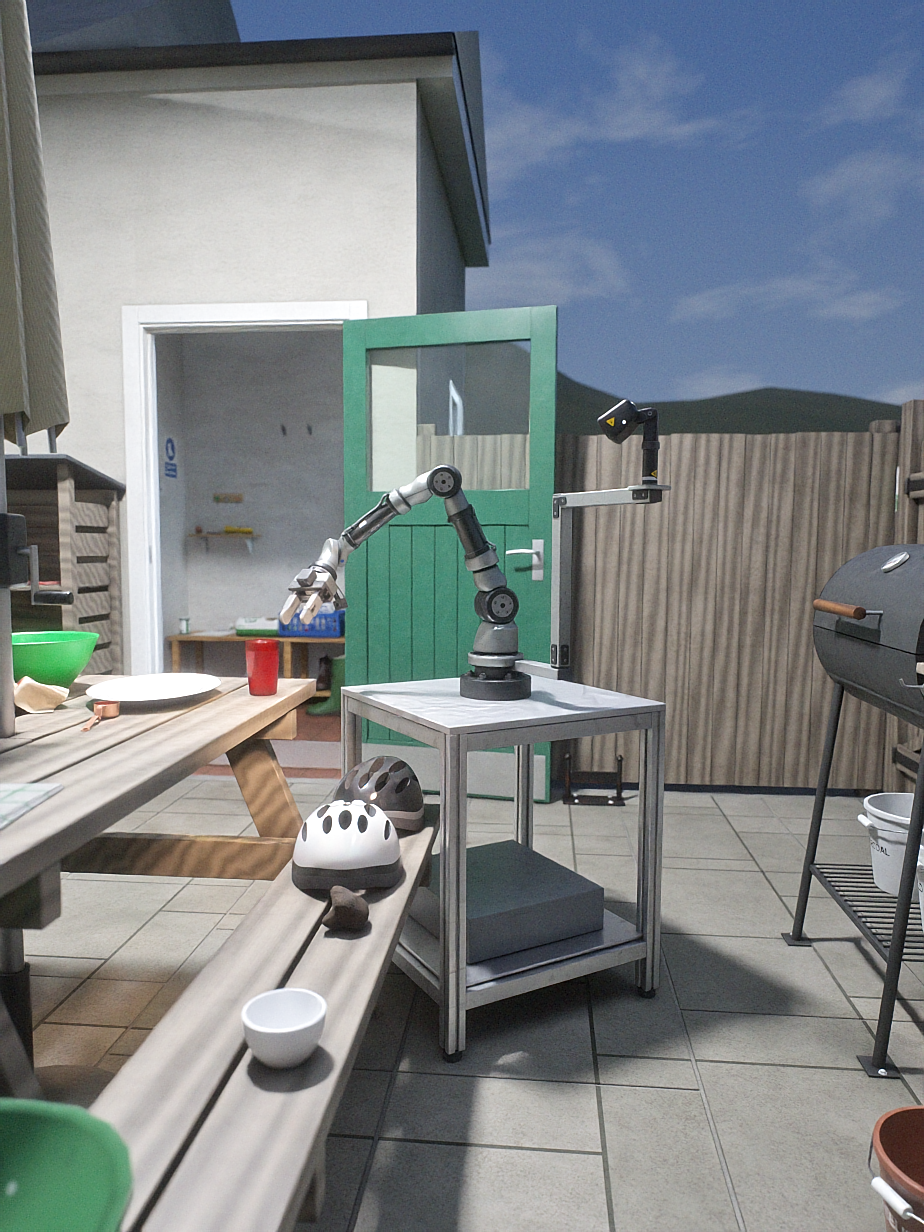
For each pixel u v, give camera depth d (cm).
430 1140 155.4
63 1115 72.9
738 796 372.6
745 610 366.9
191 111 370.5
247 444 603.4
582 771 362.5
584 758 378.6
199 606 616.5
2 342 131.9
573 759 379.1
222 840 191.4
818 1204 140.6
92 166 376.4
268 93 366.9
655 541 367.9
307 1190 93.8
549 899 198.7
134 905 256.3
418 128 369.2
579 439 367.3
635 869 286.6
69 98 374.9
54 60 363.6
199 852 191.5
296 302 371.7
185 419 606.0
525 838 247.4
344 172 366.8
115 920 246.0
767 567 364.6
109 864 193.7
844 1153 152.5
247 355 598.2
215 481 607.7
